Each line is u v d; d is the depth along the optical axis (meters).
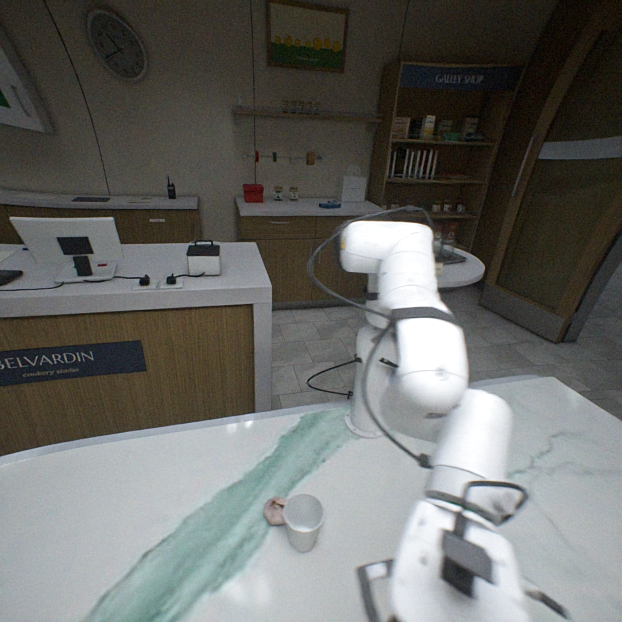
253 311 1.576
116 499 0.802
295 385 2.389
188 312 1.542
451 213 3.594
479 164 3.448
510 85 3.049
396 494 0.842
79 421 1.665
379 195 3.267
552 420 1.092
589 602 0.723
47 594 0.681
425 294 0.490
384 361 0.878
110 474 0.854
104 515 0.773
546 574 0.737
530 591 0.352
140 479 0.845
